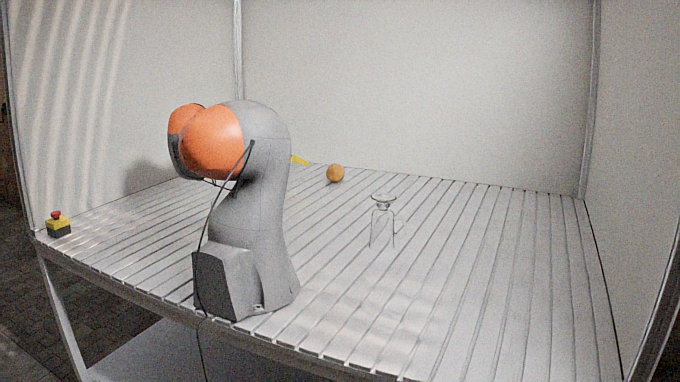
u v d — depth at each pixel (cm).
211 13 198.0
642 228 75.9
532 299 96.9
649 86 78.0
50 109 128.5
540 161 174.7
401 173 203.0
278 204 93.7
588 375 69.1
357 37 193.3
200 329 95.3
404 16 181.7
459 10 171.3
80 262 111.7
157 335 179.8
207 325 93.7
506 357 77.2
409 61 186.7
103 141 153.6
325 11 195.9
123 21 151.2
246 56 220.3
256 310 91.8
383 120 199.4
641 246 74.7
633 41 92.4
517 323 87.9
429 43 180.8
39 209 129.4
